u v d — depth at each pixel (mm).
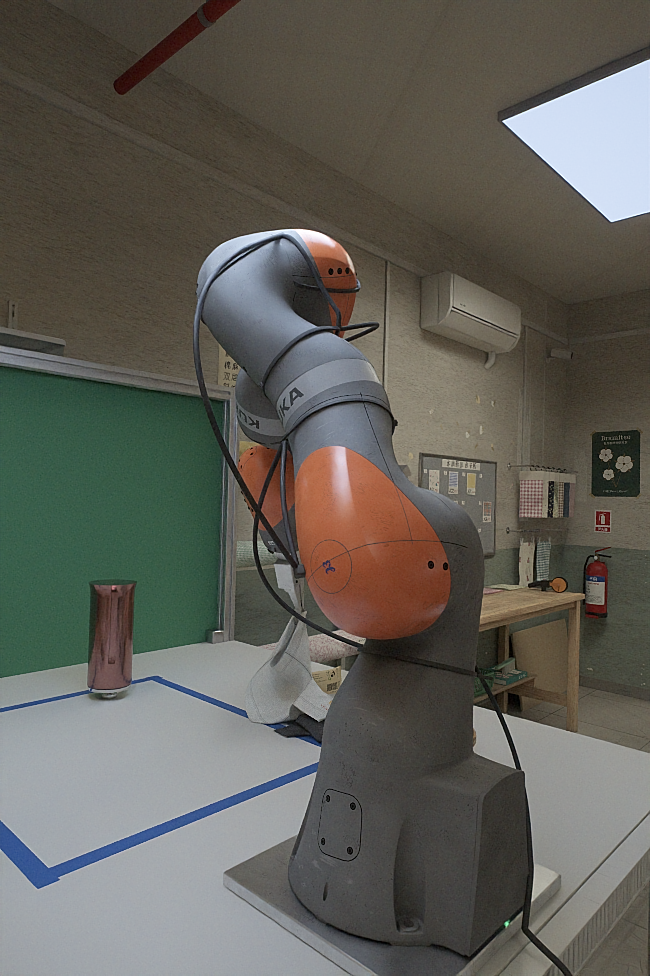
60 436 1611
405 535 640
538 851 819
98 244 2153
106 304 2176
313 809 710
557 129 2580
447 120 2597
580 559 4817
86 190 2121
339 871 651
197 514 1915
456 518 697
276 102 2508
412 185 3141
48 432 1589
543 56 2212
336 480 673
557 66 2260
